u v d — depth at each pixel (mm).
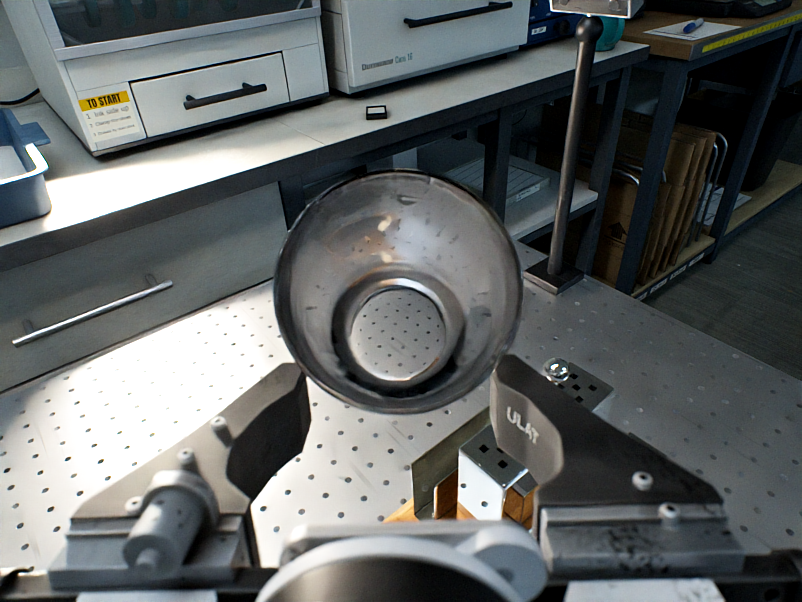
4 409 600
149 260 779
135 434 563
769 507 466
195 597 114
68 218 686
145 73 808
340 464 521
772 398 563
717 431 532
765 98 1728
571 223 1862
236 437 155
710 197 1918
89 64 760
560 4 565
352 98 1044
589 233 1586
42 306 717
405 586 87
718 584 113
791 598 114
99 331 780
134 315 802
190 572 116
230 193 787
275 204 867
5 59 1088
